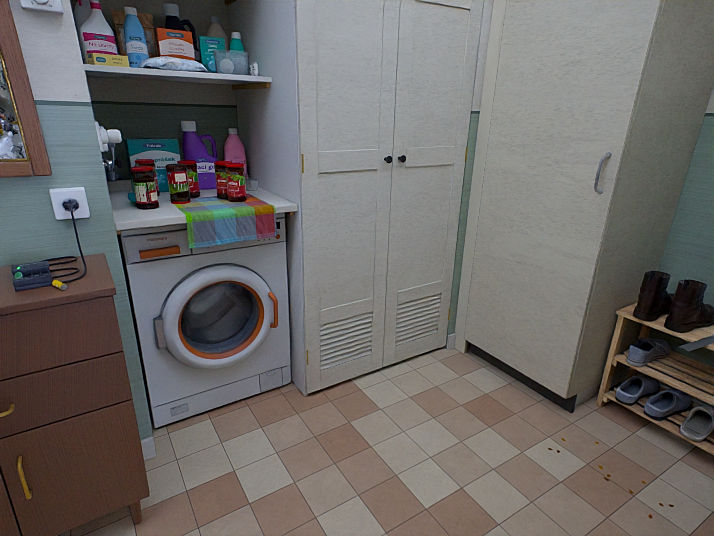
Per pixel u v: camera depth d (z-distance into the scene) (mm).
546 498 1529
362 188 1816
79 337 1107
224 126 2106
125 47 1718
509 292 2031
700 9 1487
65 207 1221
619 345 1900
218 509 1458
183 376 1779
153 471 1603
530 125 1793
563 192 1722
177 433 1784
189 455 1675
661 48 1440
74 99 1213
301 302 1858
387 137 1798
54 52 1163
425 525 1418
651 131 1570
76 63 1192
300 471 1610
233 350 1836
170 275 1624
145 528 1394
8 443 1099
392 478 1589
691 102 1653
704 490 1589
